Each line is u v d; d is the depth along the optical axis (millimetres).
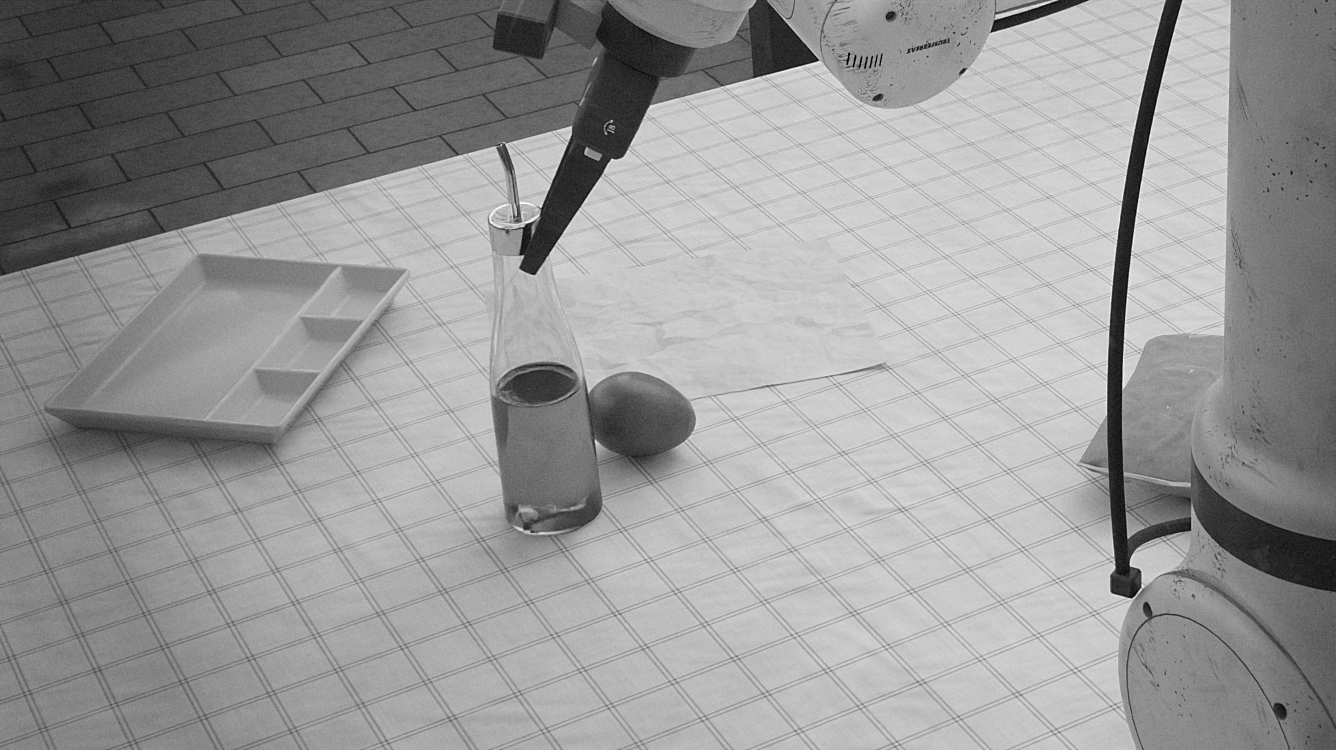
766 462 1726
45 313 1944
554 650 1541
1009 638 1540
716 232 2036
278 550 1646
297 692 1511
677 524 1661
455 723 1480
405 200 2104
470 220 2067
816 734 1462
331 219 2076
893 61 1341
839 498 1684
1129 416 1683
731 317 1907
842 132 2201
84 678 1529
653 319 1909
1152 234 2013
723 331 1889
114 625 1577
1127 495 1678
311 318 1881
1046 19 2418
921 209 2063
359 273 1947
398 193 2116
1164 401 1687
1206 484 1108
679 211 2072
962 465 1716
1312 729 1083
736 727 1470
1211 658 1124
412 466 1733
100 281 1989
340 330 1875
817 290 1943
